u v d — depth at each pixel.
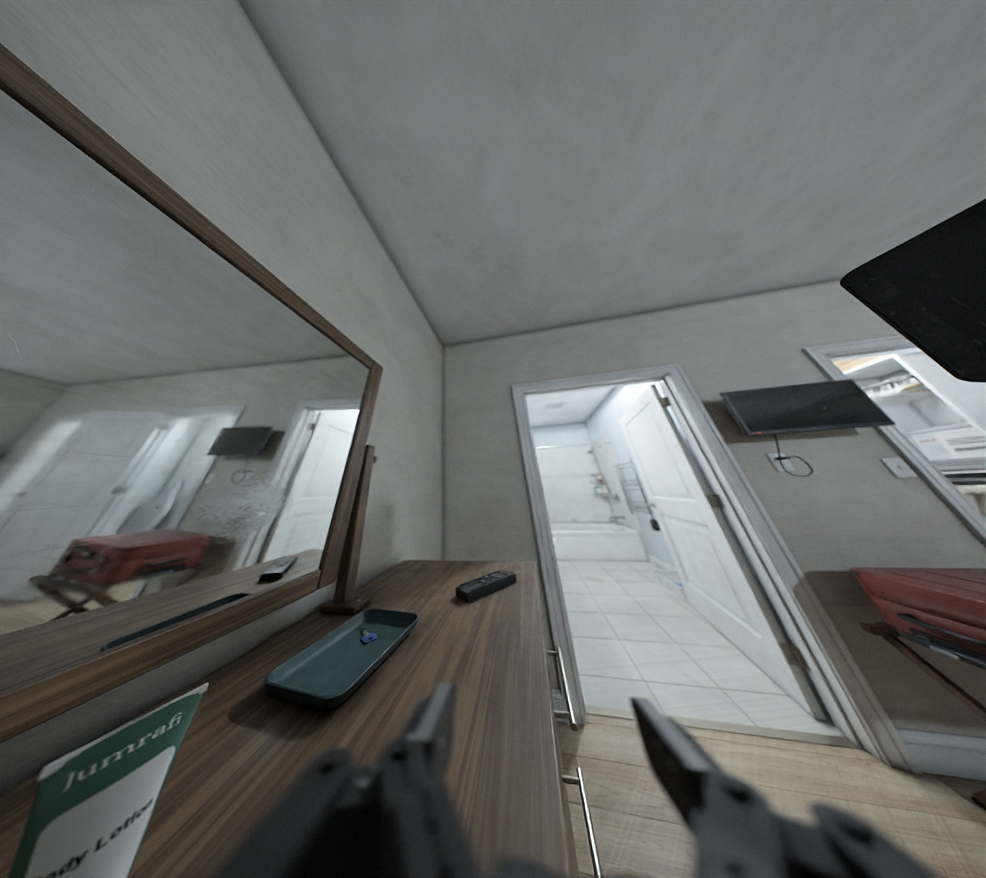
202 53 0.450
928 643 0.633
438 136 0.766
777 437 1.118
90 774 0.121
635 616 1.540
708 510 1.179
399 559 0.826
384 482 0.811
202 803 0.179
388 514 0.804
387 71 0.644
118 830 0.121
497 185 0.895
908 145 0.835
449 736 0.085
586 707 0.918
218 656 0.341
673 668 1.095
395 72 0.646
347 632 0.390
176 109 0.396
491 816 0.165
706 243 1.148
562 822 0.161
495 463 1.360
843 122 0.774
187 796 0.184
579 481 3.815
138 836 0.125
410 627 0.379
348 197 0.871
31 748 0.213
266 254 0.514
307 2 0.550
